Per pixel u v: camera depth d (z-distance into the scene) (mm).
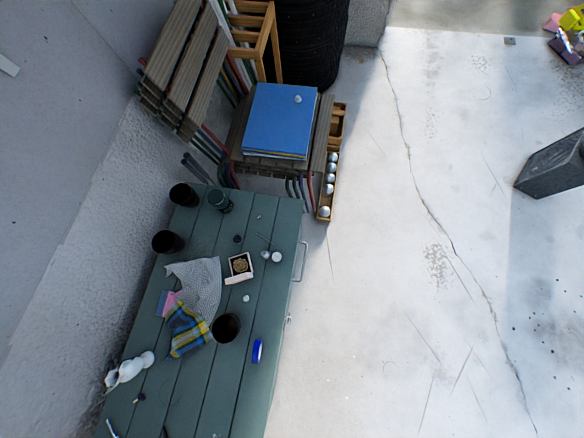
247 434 618
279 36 1209
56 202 514
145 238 808
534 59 1660
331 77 1569
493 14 1815
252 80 1232
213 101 1120
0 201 425
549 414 1035
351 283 1237
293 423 1059
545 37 1719
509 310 1168
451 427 1033
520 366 1094
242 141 822
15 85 421
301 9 1085
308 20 1123
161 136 808
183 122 683
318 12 1101
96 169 595
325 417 1062
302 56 1304
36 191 475
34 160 464
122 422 638
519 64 1652
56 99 485
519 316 1158
